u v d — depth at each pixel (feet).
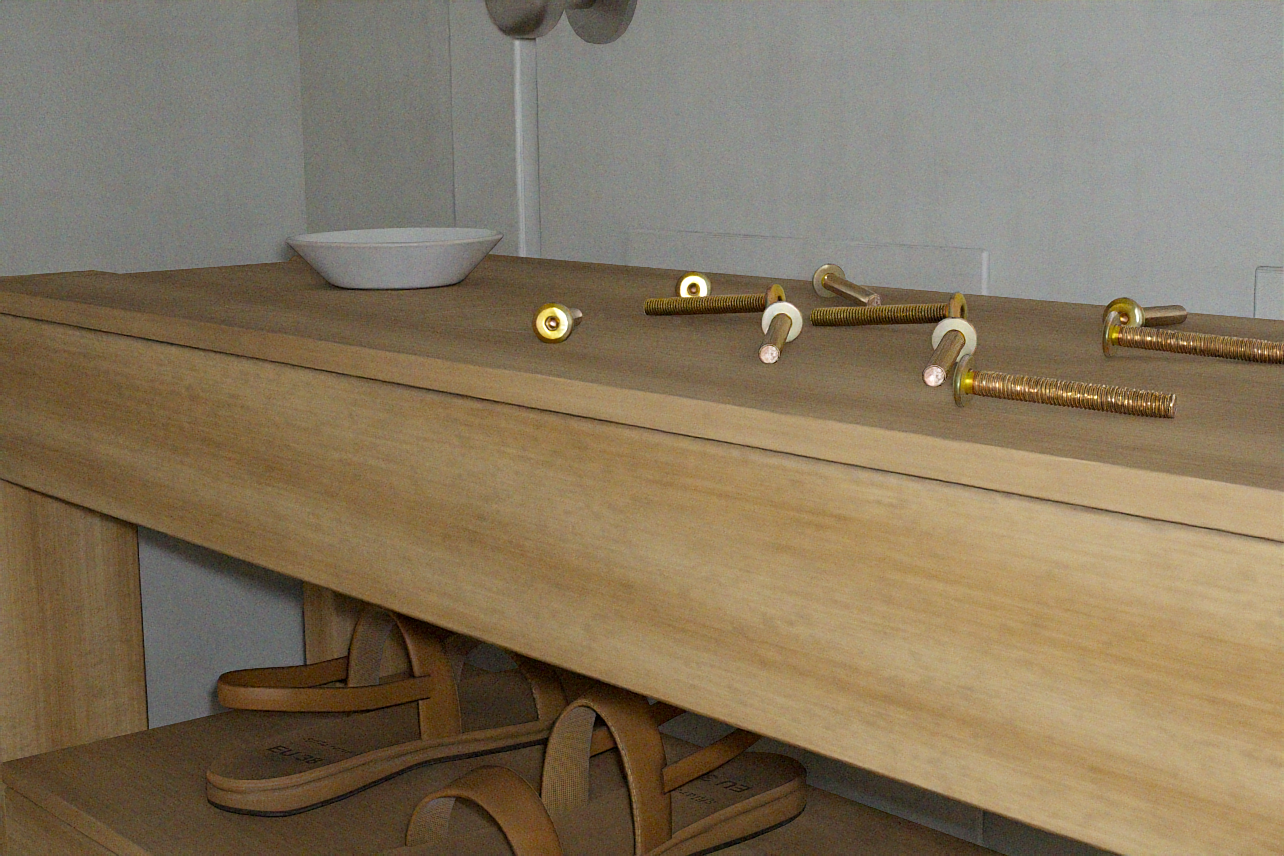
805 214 3.321
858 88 3.196
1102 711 1.666
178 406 2.905
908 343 2.437
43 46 4.188
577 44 3.733
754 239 3.399
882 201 3.184
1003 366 2.220
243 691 3.278
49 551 3.624
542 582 2.259
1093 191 2.866
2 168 4.161
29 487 3.379
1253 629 1.544
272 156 4.553
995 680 1.753
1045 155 2.925
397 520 2.481
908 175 3.135
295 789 3.304
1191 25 2.710
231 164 4.491
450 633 4.206
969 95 3.022
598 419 2.151
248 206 4.529
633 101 3.627
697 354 2.368
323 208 4.562
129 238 4.356
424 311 2.903
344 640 4.042
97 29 4.258
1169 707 1.613
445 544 2.403
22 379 3.333
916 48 3.093
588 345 2.472
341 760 3.561
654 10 3.555
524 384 2.242
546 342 2.498
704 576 2.040
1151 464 1.627
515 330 2.645
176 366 2.895
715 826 3.108
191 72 4.405
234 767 3.357
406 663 4.144
